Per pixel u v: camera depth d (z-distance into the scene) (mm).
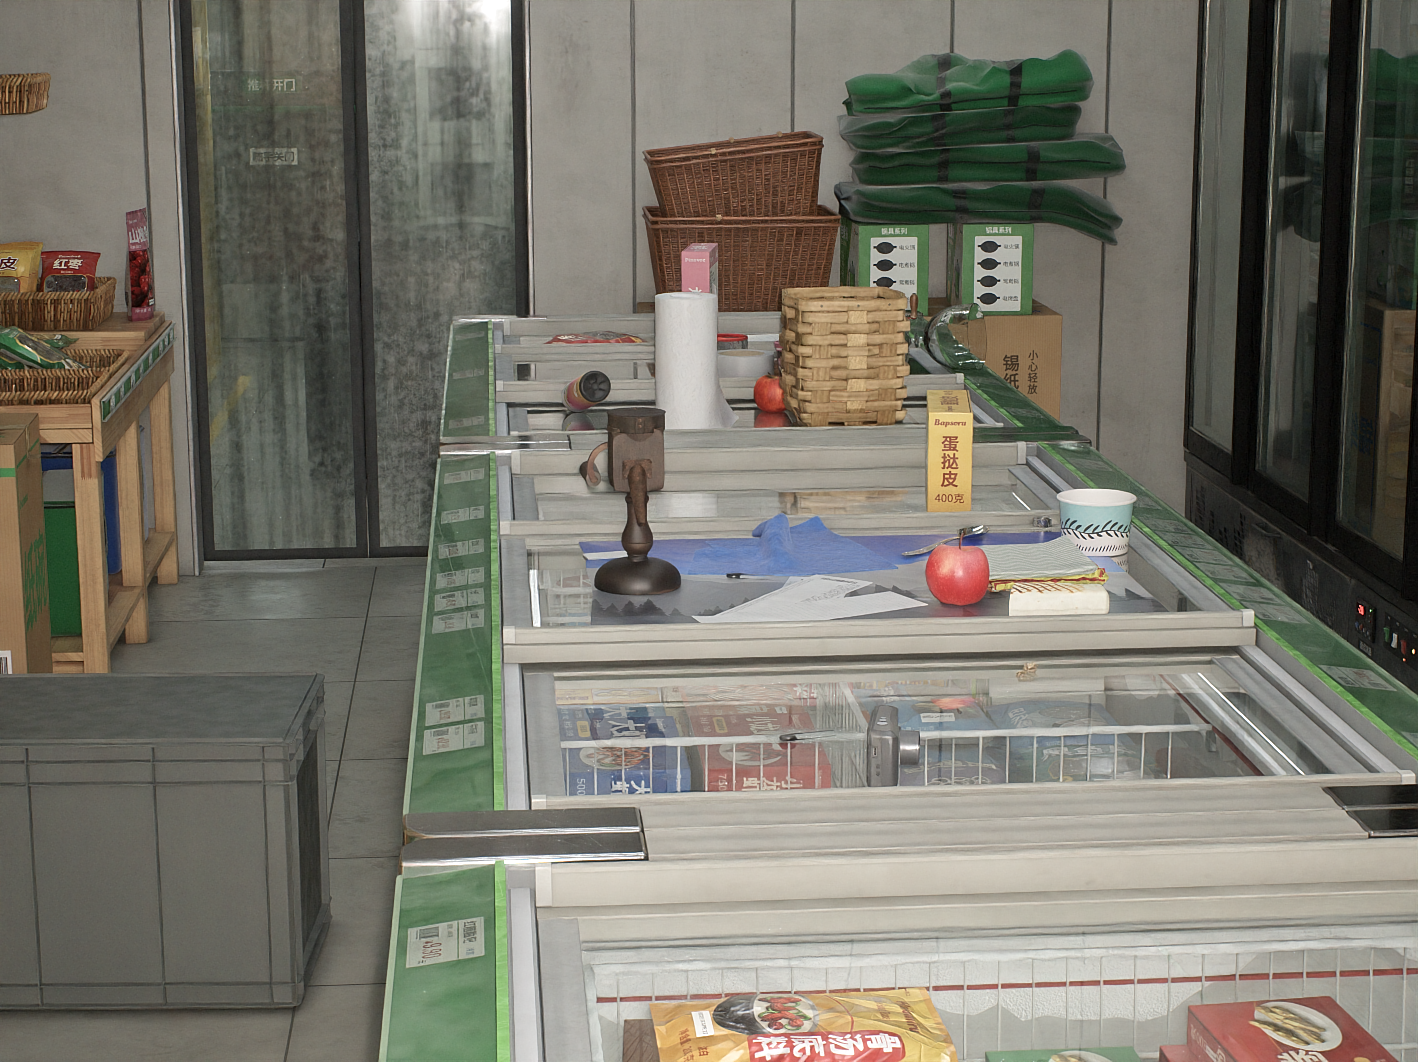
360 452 7812
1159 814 2178
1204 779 2264
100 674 4207
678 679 2755
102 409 5388
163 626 6277
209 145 9923
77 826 3869
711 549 3167
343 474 7897
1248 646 2811
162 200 6606
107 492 6155
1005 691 3292
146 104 6554
